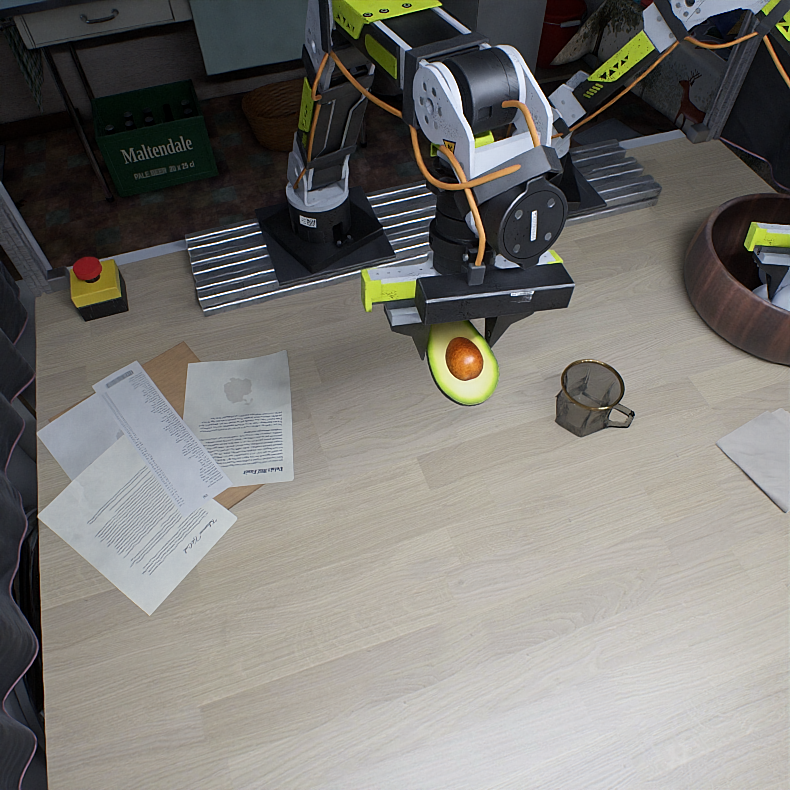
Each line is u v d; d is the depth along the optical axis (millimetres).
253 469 812
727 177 1157
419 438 840
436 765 620
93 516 777
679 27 738
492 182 441
